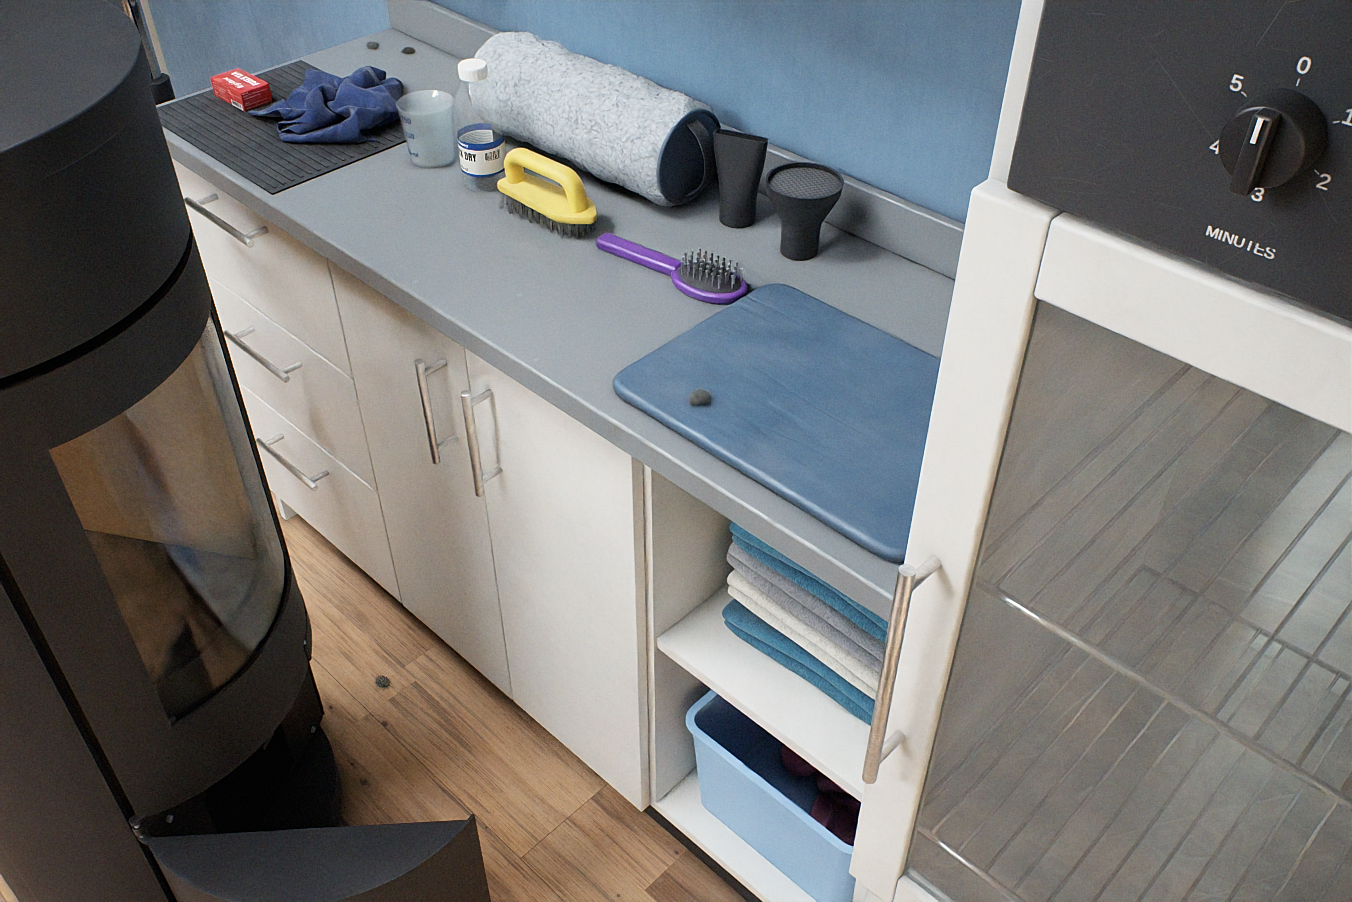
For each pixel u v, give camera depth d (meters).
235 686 1.485
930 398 1.275
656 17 1.653
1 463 1.128
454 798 1.930
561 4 1.779
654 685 1.609
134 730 1.399
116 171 1.109
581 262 1.511
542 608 1.697
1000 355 0.709
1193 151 0.573
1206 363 0.617
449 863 1.523
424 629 2.201
